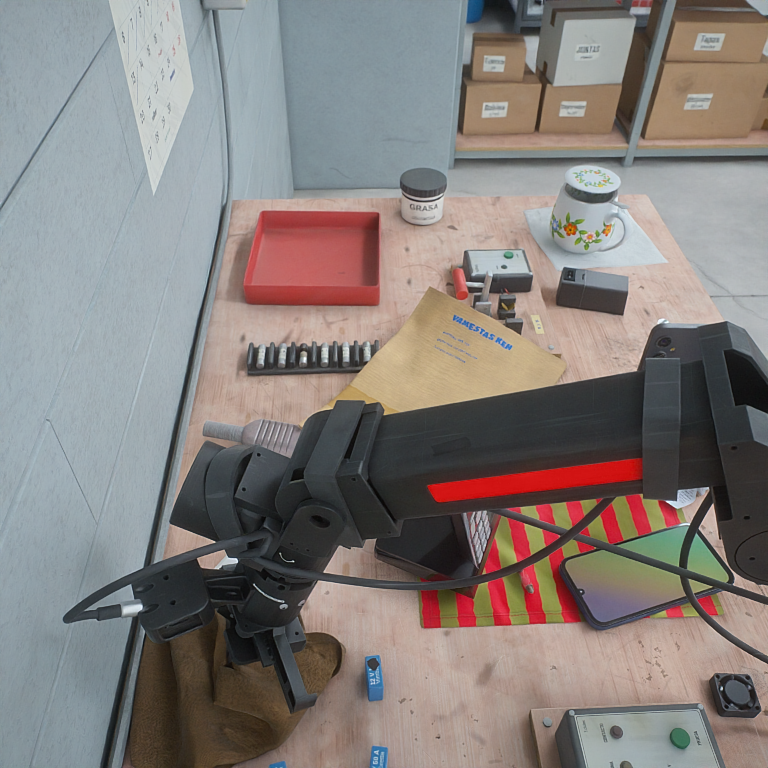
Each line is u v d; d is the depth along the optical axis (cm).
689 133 292.4
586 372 91.8
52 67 51.5
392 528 43.3
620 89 283.9
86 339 56.6
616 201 104.2
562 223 107.4
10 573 43.1
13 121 45.2
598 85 282.8
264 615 52.6
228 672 59.4
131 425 67.6
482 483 39.5
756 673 63.8
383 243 112.5
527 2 394.0
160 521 73.2
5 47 44.3
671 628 66.8
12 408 44.0
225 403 86.9
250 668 61.6
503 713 61.0
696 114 286.9
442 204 116.1
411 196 113.3
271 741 58.3
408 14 237.4
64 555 51.2
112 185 63.9
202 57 105.9
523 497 39.5
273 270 106.2
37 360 47.6
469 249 111.7
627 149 291.4
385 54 245.9
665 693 62.4
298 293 99.2
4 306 43.3
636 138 288.0
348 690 62.2
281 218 113.4
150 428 73.9
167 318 81.9
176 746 57.6
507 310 96.3
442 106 259.6
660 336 72.3
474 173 291.4
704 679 63.4
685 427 34.1
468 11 417.1
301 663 62.1
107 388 61.1
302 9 234.6
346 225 114.3
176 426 84.7
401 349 92.4
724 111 287.1
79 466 54.5
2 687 41.8
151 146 76.1
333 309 100.4
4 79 44.1
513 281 100.2
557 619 67.2
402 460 40.4
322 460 41.8
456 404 42.0
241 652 53.8
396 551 66.9
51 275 50.2
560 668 63.9
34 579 46.3
